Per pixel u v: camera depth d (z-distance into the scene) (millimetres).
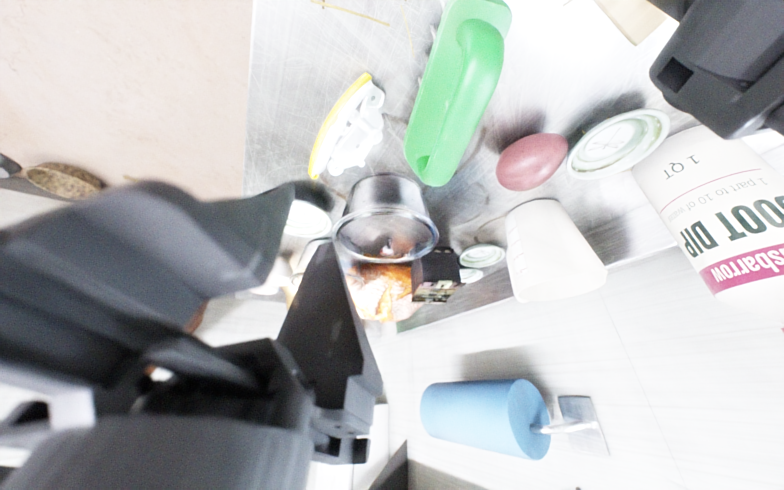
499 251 517
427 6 185
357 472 817
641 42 199
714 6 100
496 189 368
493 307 656
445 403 523
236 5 848
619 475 382
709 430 322
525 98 249
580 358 462
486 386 472
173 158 1397
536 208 382
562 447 452
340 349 104
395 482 748
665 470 345
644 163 312
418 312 903
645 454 364
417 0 182
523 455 387
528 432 408
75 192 1537
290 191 111
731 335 325
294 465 57
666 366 367
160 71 1015
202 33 912
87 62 978
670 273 387
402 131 277
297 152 297
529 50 213
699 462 322
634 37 196
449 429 501
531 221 376
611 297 444
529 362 541
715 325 338
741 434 301
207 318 1641
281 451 55
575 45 211
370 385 103
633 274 426
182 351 51
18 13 846
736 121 100
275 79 225
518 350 569
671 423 350
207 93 1097
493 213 422
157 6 843
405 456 794
